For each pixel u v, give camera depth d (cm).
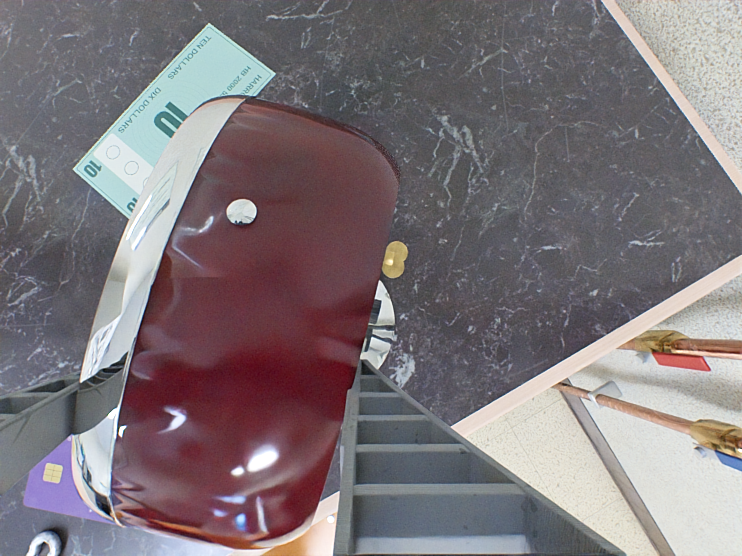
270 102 13.6
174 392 10.0
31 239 28.8
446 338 27.0
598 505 108.4
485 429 111.9
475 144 28.7
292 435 10.3
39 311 28.1
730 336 48.1
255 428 10.1
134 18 30.9
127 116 29.7
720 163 28.1
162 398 10.0
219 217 10.6
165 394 10.0
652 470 85.7
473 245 27.8
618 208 27.8
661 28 37.1
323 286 10.5
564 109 28.9
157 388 10.0
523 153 28.5
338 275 10.6
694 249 27.3
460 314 27.2
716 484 66.3
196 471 10.3
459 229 27.9
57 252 28.6
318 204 11.1
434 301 27.3
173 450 10.2
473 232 27.9
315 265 10.5
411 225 28.1
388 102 29.3
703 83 36.1
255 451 10.2
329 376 10.4
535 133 28.7
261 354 10.1
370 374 12.0
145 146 29.3
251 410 10.1
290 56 30.1
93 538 26.0
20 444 9.0
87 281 28.3
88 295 28.1
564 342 26.7
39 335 27.9
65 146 29.7
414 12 30.2
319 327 10.3
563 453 110.4
